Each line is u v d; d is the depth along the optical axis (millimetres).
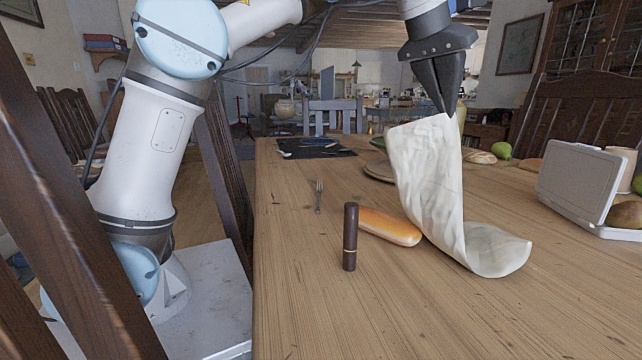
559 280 388
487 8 4936
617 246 473
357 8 4952
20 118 160
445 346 288
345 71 9726
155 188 265
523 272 406
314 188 778
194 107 261
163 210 279
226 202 690
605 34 2048
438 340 295
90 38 2767
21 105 163
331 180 850
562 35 2485
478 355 278
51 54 2309
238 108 9200
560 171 593
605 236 495
